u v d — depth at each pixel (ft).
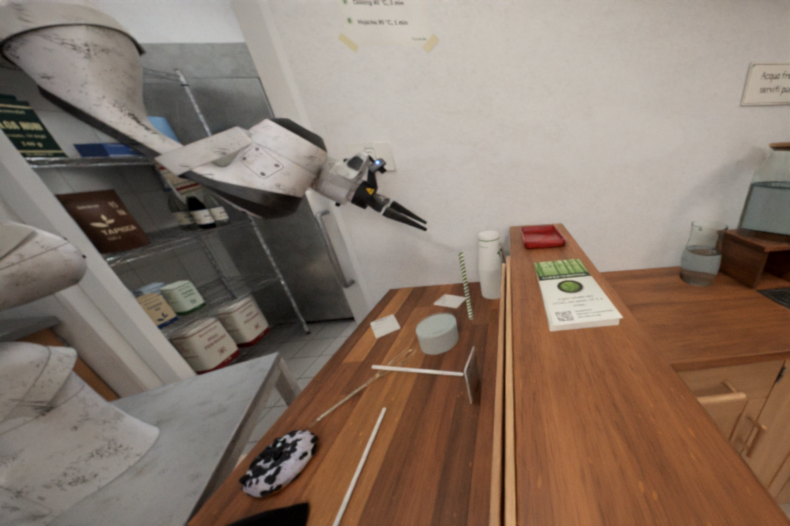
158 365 3.226
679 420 0.745
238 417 1.554
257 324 5.780
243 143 1.317
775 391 2.124
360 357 1.930
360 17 1.984
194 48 4.644
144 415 1.590
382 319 2.357
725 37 2.285
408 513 1.077
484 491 1.138
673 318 2.227
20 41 0.918
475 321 2.291
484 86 2.247
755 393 2.107
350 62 2.087
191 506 1.158
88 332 2.770
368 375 1.768
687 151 2.653
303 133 1.432
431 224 2.683
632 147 2.581
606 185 2.708
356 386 1.686
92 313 2.763
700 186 2.820
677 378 0.880
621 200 2.791
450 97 2.254
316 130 2.250
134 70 1.138
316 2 1.927
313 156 1.486
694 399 0.805
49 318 2.620
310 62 2.062
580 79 2.300
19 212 2.388
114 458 1.281
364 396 1.613
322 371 1.816
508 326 1.176
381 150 2.340
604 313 1.174
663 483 0.608
